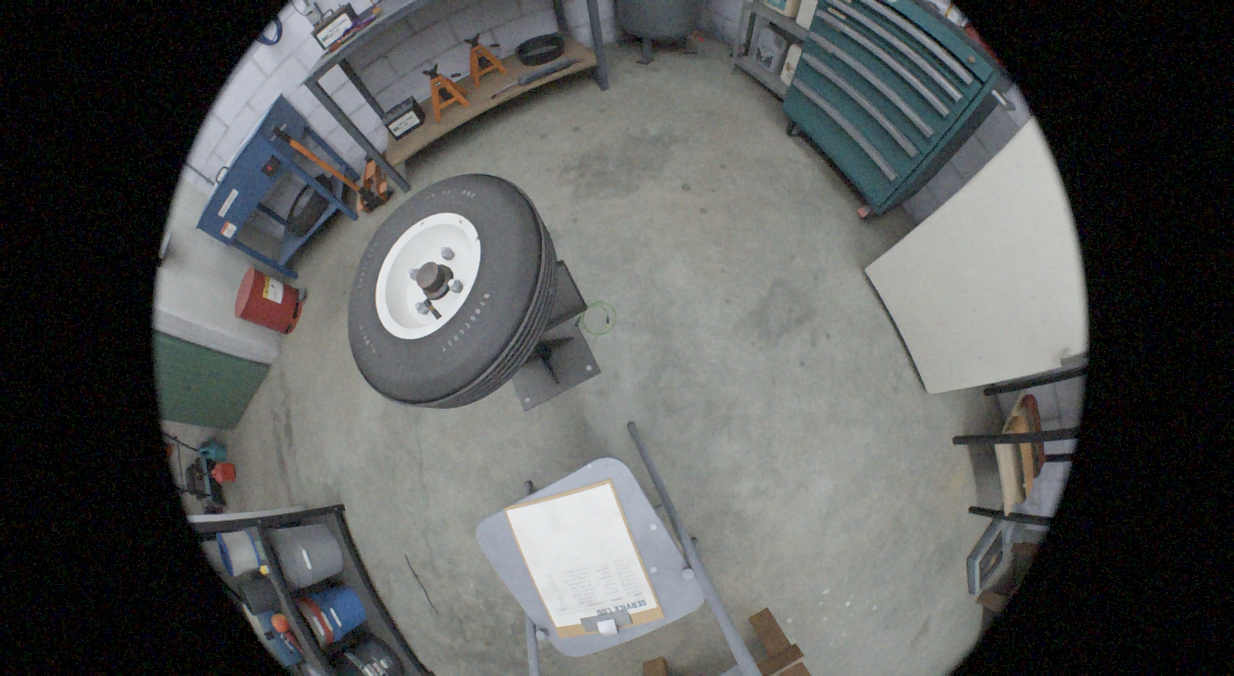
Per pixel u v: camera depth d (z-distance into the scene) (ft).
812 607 2.487
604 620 1.500
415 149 3.913
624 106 4.466
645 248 3.747
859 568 2.533
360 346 1.303
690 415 3.242
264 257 3.419
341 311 4.004
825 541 2.714
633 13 3.720
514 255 1.332
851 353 3.224
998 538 1.816
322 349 3.878
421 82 4.053
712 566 2.803
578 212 3.957
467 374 1.258
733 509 2.951
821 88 2.710
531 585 1.612
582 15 4.265
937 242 2.034
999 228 1.237
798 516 2.843
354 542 3.058
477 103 4.038
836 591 2.497
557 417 3.347
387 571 2.942
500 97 4.005
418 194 1.512
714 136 4.157
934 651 1.629
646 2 3.403
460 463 3.291
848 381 3.150
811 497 2.880
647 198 3.929
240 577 1.149
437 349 1.259
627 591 1.558
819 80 2.647
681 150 4.113
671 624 2.644
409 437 3.409
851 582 2.496
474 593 2.862
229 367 2.913
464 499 3.181
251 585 1.029
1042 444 1.425
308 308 4.143
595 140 4.287
